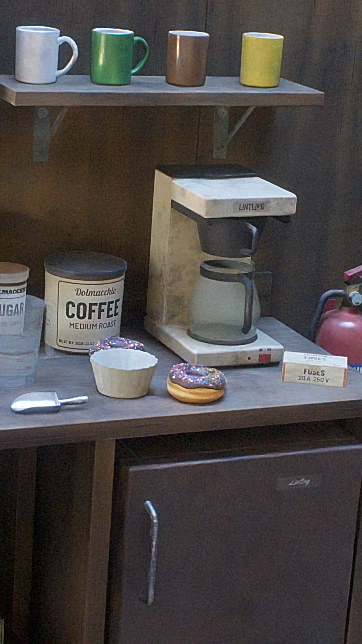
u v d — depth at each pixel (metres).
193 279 3.037
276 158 3.231
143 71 3.057
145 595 2.762
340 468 2.850
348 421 2.951
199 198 2.835
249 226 2.859
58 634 3.068
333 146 3.276
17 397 2.661
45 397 2.672
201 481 2.738
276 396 2.807
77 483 2.750
